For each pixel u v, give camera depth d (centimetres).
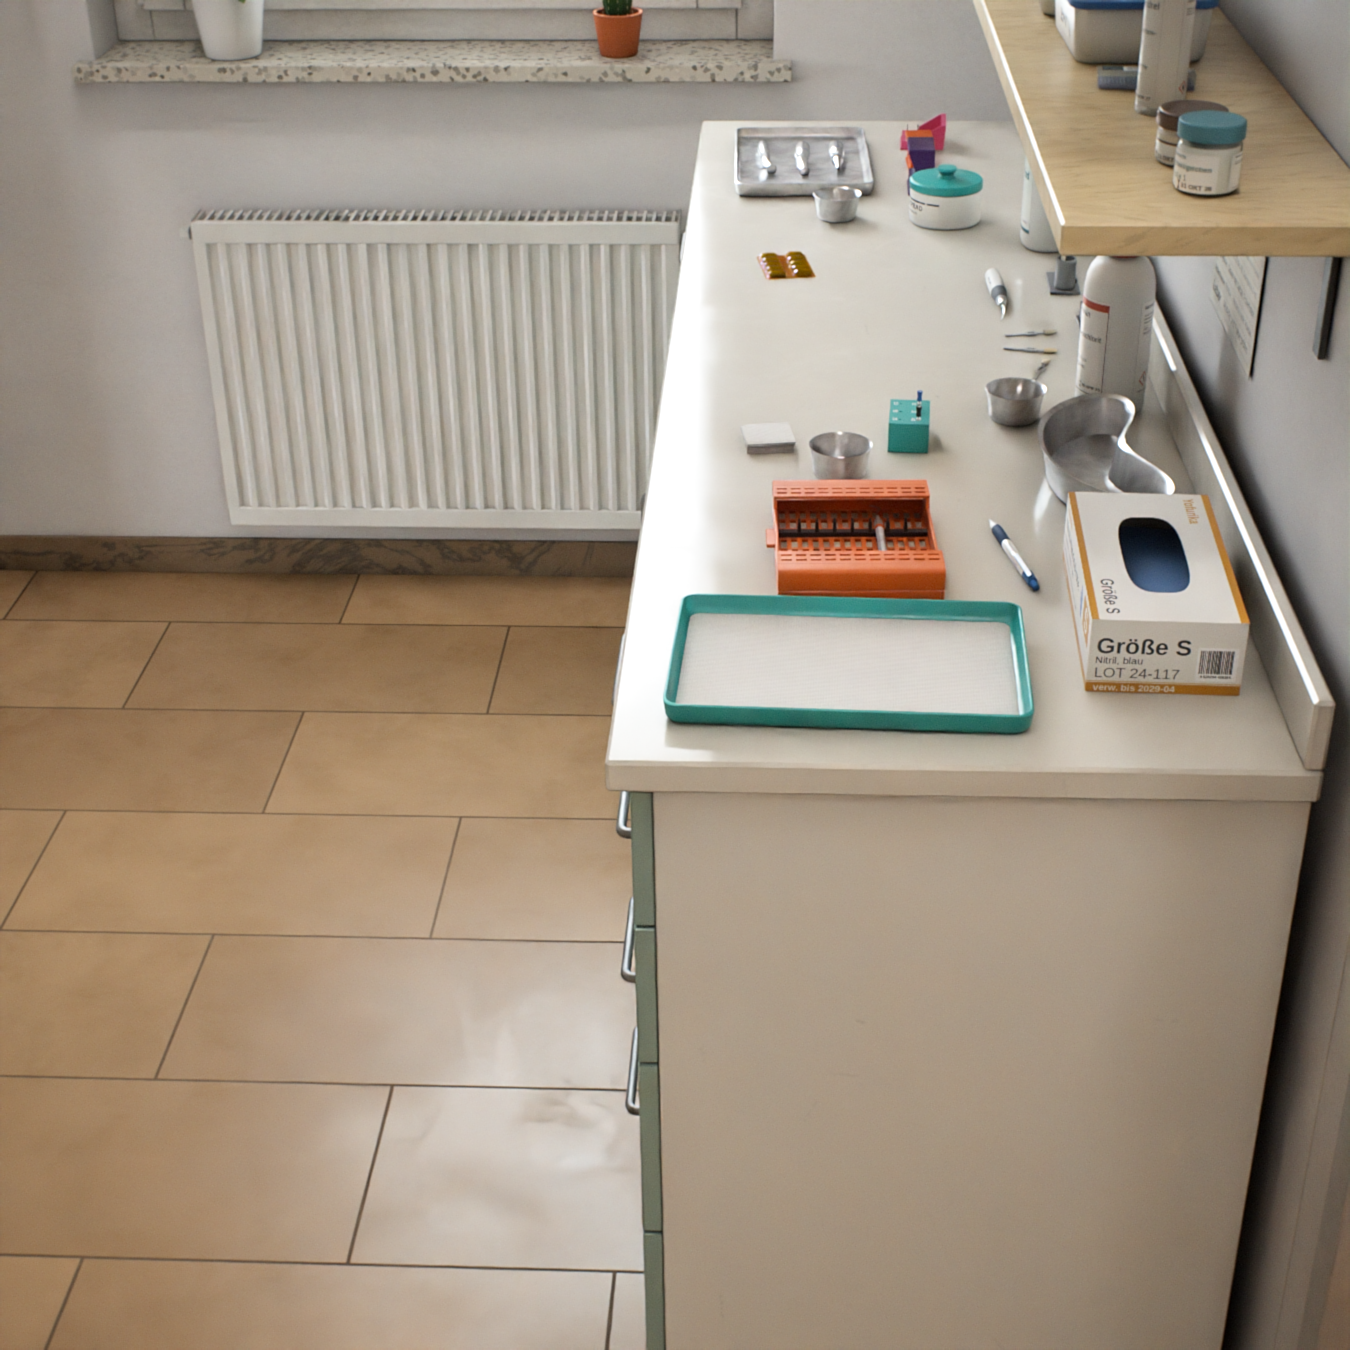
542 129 337.7
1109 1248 178.4
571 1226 235.8
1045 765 153.8
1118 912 160.8
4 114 340.8
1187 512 176.3
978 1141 173.1
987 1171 174.7
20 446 370.6
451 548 375.5
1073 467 200.0
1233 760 154.1
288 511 363.2
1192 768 153.2
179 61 333.8
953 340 230.8
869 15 326.2
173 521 376.7
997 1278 180.8
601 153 339.2
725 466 201.7
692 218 270.7
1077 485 189.0
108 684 345.1
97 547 378.9
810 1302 183.4
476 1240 234.1
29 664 351.4
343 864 298.8
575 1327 222.8
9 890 294.2
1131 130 164.7
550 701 338.4
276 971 277.3
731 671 165.6
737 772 154.9
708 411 213.8
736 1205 178.0
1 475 373.7
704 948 164.5
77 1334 222.8
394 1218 237.3
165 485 373.1
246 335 347.9
